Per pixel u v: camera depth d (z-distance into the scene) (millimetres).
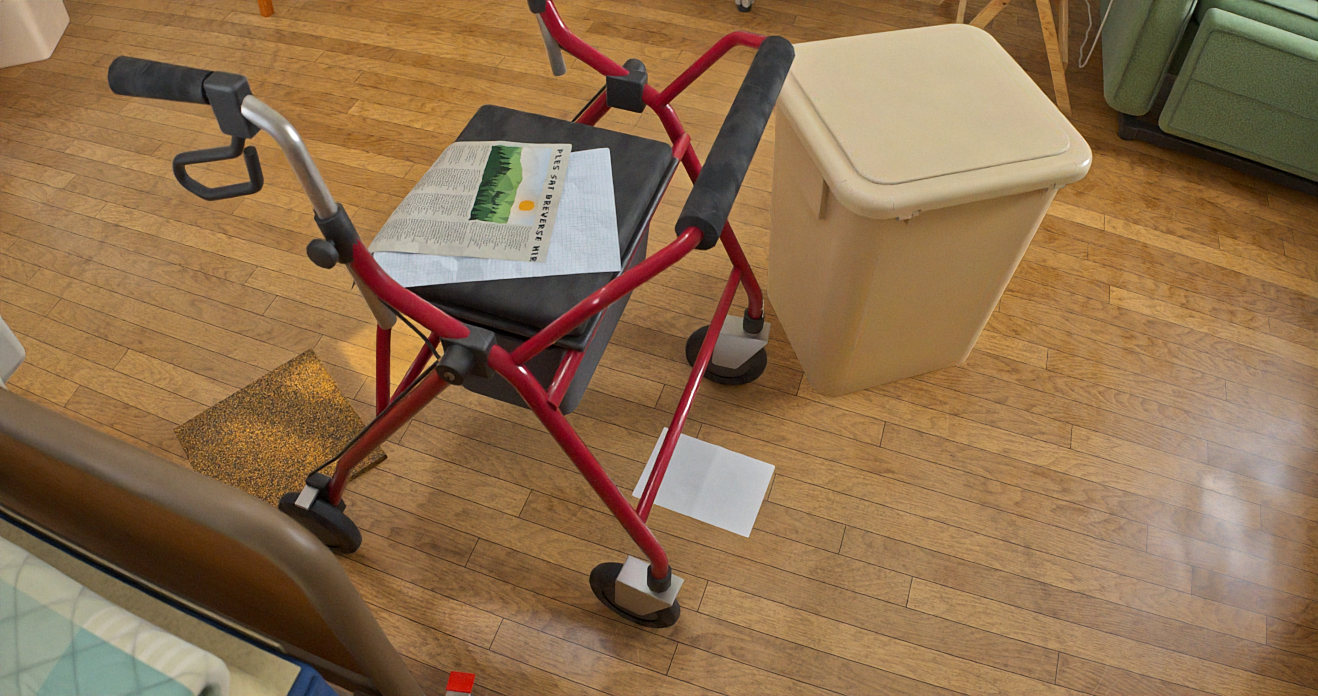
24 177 2088
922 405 1662
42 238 1951
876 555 1483
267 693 743
